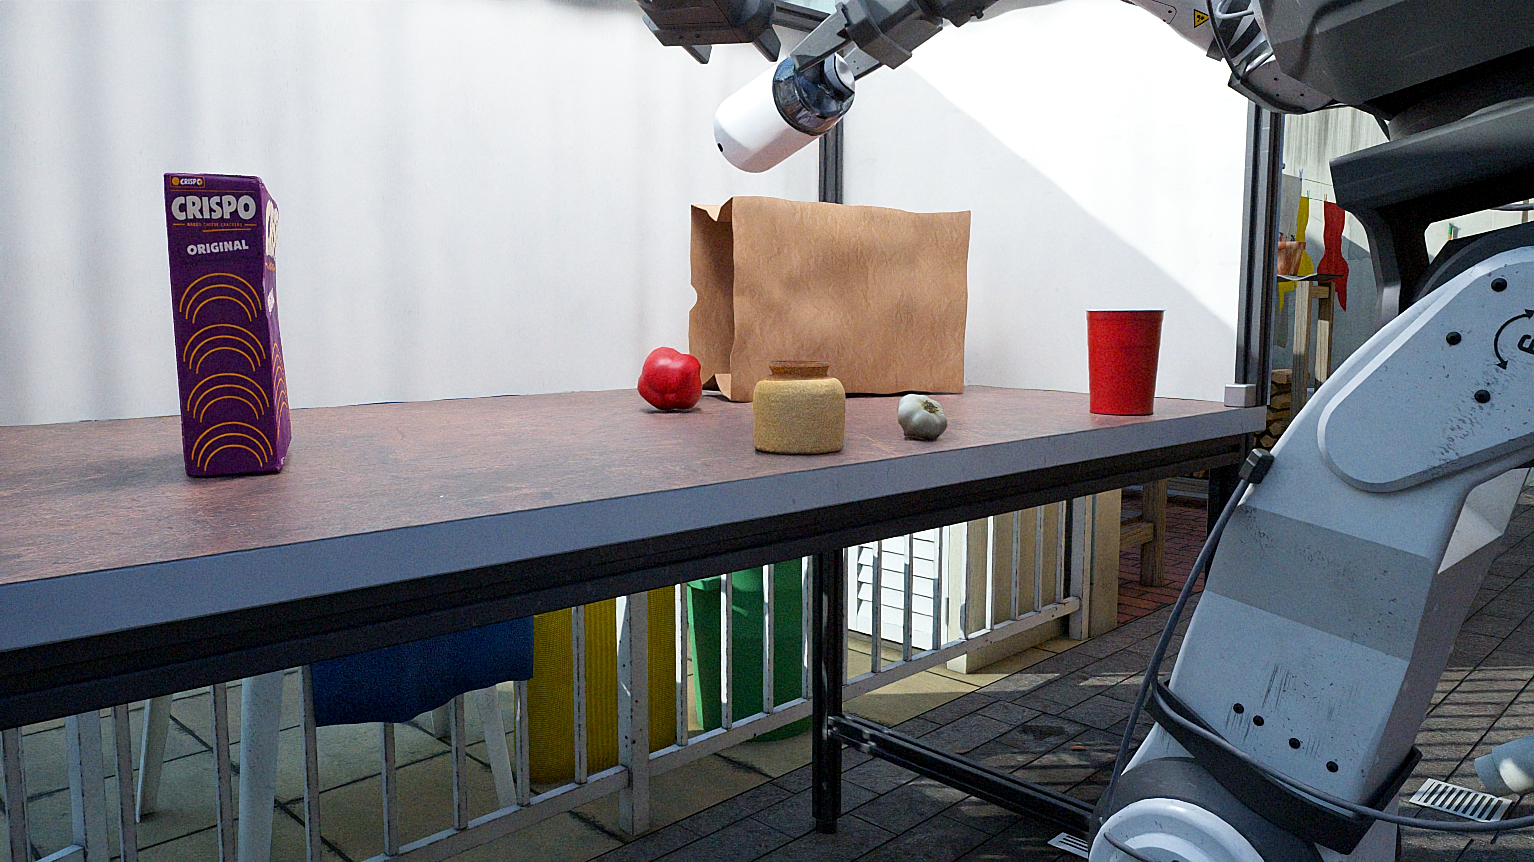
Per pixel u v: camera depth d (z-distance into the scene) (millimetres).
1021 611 2948
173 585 522
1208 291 1406
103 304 1163
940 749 1763
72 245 1145
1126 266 1490
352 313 1341
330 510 647
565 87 1526
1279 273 4804
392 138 1362
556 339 1546
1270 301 1336
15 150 1094
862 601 3028
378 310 1374
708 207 1470
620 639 1907
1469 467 502
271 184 1269
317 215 1299
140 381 1191
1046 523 3008
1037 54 1571
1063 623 3119
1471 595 614
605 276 1590
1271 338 1350
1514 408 480
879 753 1820
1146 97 1455
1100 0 1487
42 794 2092
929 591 2851
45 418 1128
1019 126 1598
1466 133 506
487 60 1439
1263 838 591
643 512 710
